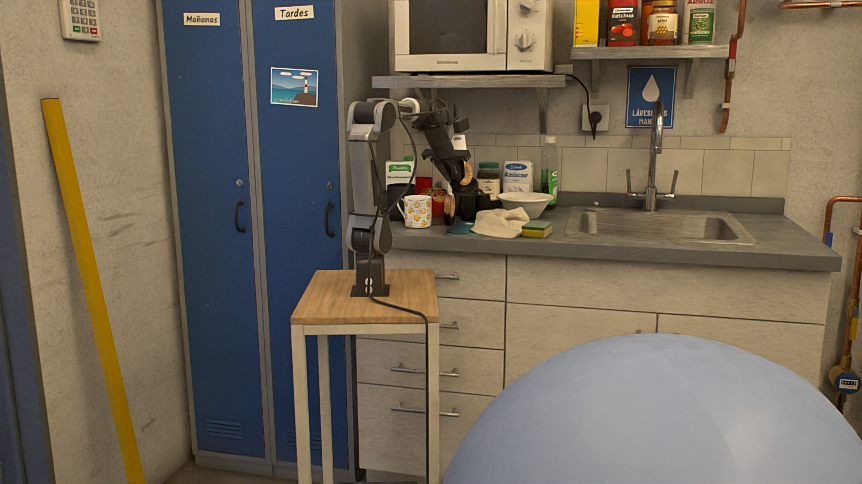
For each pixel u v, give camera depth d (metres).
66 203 1.802
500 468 0.583
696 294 1.792
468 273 1.930
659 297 1.817
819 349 1.747
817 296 1.722
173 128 2.184
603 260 1.832
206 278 2.267
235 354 2.300
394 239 1.920
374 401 2.085
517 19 1.948
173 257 2.340
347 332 1.462
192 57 2.119
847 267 2.210
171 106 2.170
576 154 2.335
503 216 1.997
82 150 1.909
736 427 0.528
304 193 2.121
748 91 2.175
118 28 2.025
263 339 2.262
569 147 2.336
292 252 2.172
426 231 1.964
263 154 2.127
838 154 2.150
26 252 1.741
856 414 2.295
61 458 1.888
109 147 2.012
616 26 2.014
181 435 2.436
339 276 1.767
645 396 0.562
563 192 2.362
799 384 0.598
